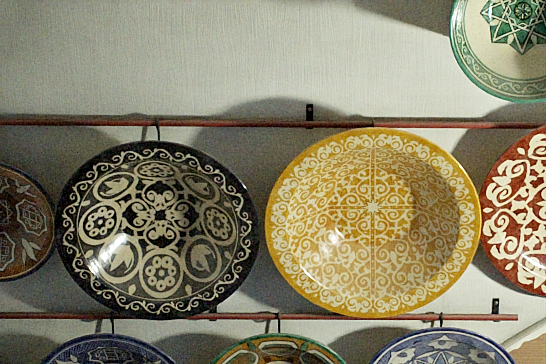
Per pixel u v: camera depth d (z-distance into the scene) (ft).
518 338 9.115
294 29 8.415
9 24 8.362
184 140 8.647
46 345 9.122
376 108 8.603
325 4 8.366
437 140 8.685
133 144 8.252
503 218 8.737
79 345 8.798
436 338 8.865
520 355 9.149
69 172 8.703
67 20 8.362
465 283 9.034
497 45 7.840
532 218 8.790
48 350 9.136
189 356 9.174
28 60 8.444
